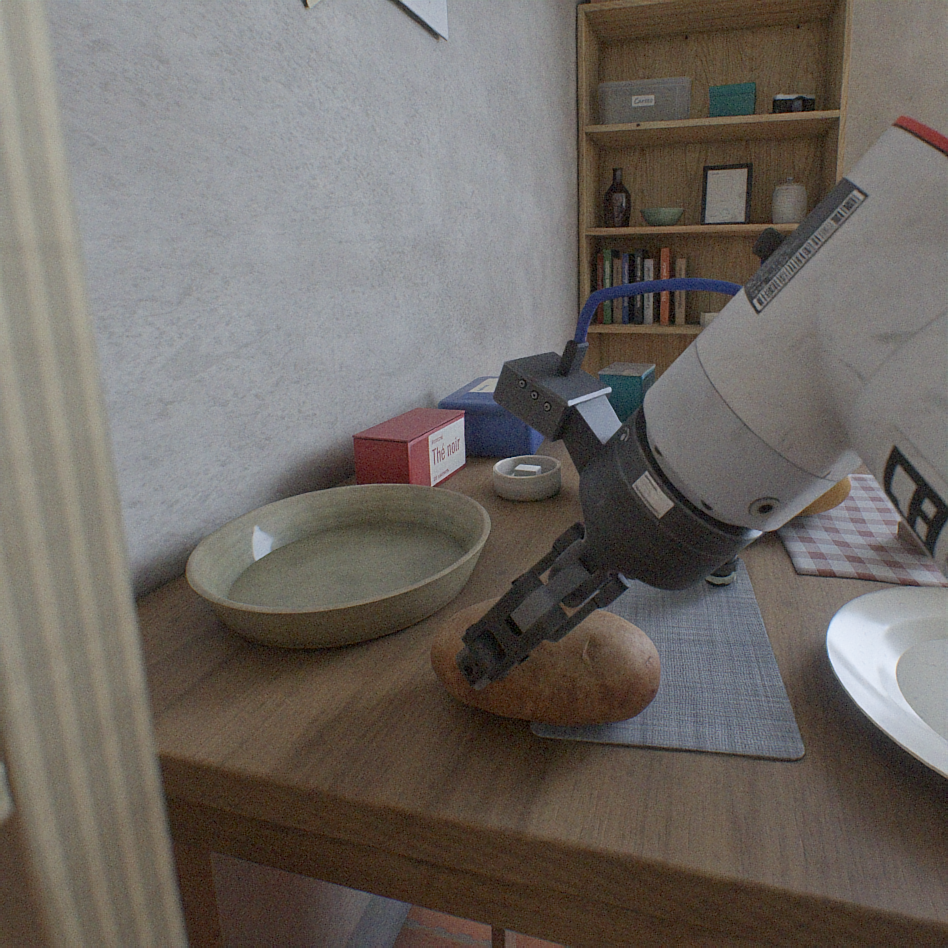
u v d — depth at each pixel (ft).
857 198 0.602
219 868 1.786
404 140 2.738
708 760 0.979
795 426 0.647
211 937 1.460
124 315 1.446
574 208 6.142
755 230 5.899
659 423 0.755
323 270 2.194
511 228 4.238
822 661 1.223
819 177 6.481
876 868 0.799
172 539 1.595
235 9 1.750
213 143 1.690
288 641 1.246
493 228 3.893
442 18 2.975
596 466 0.860
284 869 1.215
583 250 6.333
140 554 1.505
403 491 1.881
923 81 6.124
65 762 0.241
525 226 4.551
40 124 0.225
